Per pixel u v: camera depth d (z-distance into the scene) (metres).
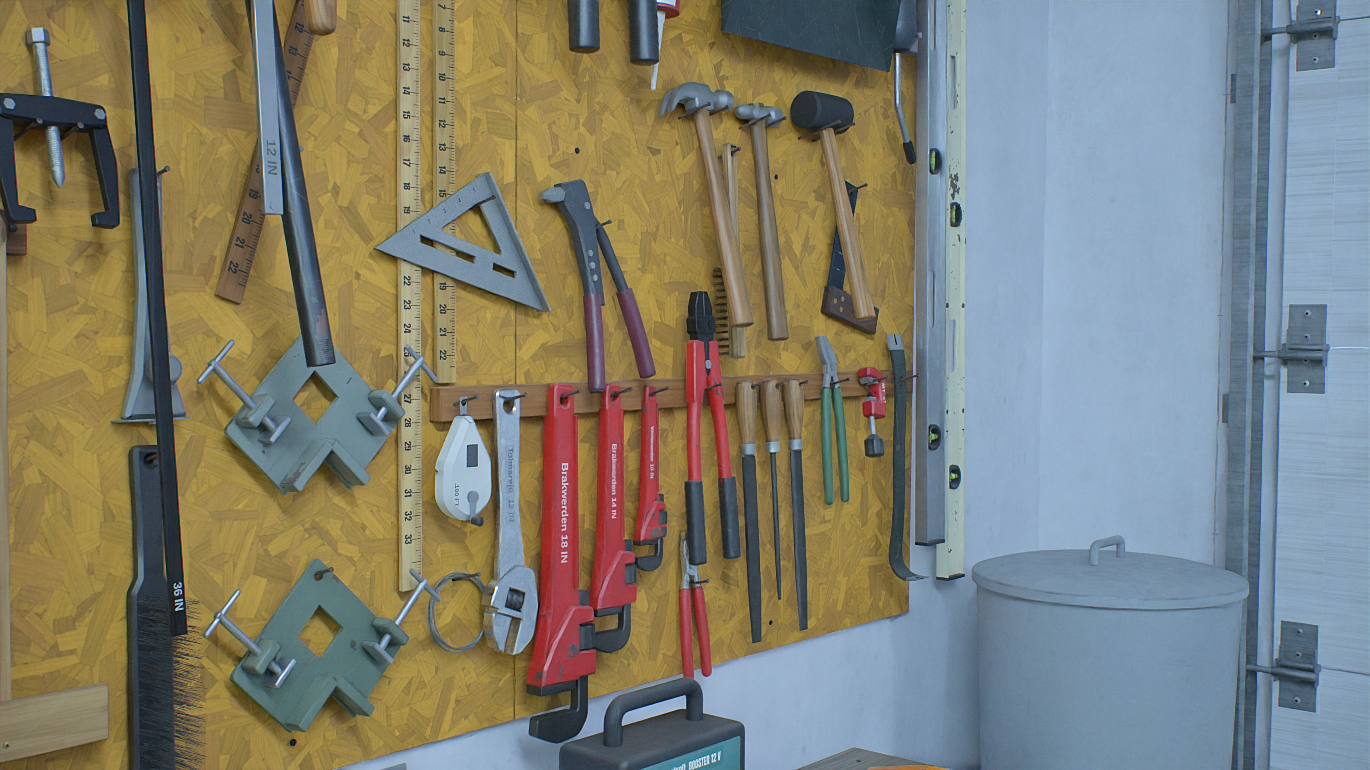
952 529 2.487
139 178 1.278
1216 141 2.556
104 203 1.285
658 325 1.922
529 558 1.760
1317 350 2.388
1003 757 2.262
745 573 2.085
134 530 1.359
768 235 2.018
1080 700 2.157
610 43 1.833
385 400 1.529
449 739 1.689
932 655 2.513
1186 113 2.588
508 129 1.708
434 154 1.617
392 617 1.605
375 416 1.519
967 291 2.558
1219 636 2.169
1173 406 2.620
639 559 1.857
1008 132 2.649
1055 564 2.303
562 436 1.738
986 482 2.636
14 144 1.270
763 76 2.074
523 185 1.729
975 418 2.596
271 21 1.318
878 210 2.312
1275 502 2.510
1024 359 2.729
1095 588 2.153
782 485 2.145
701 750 1.758
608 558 1.807
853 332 2.271
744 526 2.079
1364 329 2.350
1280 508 2.445
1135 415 2.666
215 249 1.423
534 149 1.741
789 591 2.168
